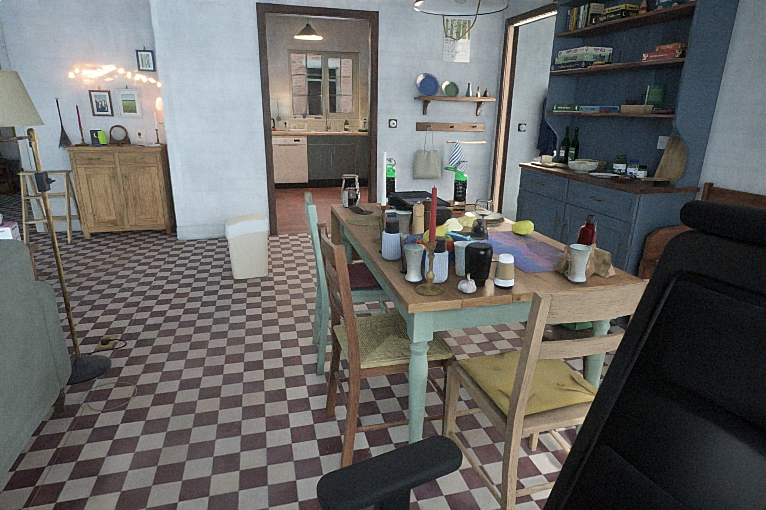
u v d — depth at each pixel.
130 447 1.839
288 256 4.213
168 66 4.198
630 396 0.727
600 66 3.213
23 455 1.787
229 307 3.129
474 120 5.120
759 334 0.550
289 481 1.687
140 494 1.619
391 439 1.911
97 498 1.599
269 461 1.780
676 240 0.654
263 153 4.637
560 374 1.520
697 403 0.641
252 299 3.264
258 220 3.531
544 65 5.145
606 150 3.520
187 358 2.491
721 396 0.586
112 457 1.785
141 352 2.542
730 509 0.604
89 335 2.717
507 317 1.571
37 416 1.707
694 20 2.482
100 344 2.608
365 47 7.837
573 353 1.213
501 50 4.926
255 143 4.589
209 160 4.524
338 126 8.097
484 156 5.280
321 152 7.601
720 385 0.586
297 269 3.881
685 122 2.652
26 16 4.295
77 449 1.823
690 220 0.627
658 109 2.957
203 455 1.804
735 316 0.573
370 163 4.955
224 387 2.241
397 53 4.692
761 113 2.439
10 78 1.657
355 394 1.645
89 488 1.640
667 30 2.939
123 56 4.586
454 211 2.608
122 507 1.565
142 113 4.776
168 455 1.801
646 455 0.703
